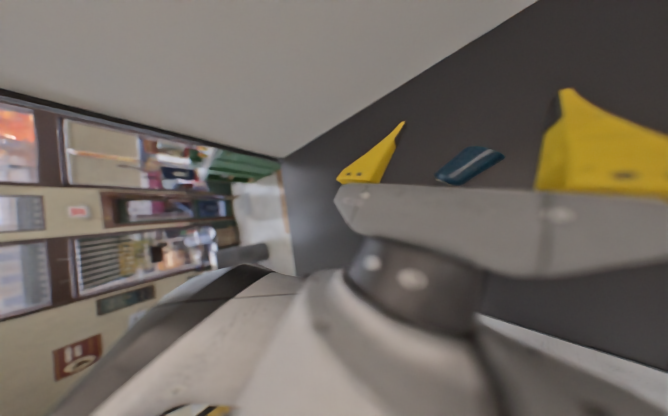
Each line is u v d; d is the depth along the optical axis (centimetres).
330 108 48.2
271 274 13.4
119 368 6.5
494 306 31.7
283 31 26.9
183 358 7.2
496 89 29.0
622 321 22.4
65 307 246.0
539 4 25.0
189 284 10.2
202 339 7.8
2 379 207.1
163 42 27.4
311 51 30.6
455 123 33.6
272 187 261.1
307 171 73.3
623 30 20.6
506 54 27.8
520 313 29.3
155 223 331.0
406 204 6.8
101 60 29.6
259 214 315.8
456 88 33.0
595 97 22.4
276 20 25.3
